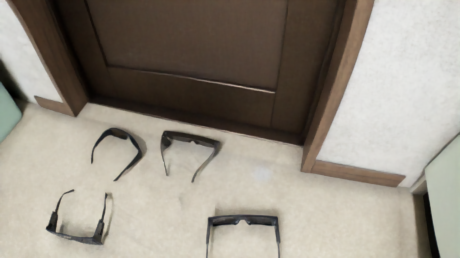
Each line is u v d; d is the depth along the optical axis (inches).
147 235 21.36
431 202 17.44
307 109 25.00
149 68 27.26
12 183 24.05
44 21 21.93
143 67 27.39
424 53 12.65
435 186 17.46
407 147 19.02
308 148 23.23
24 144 28.10
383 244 19.62
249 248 20.63
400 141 18.79
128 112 31.52
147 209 23.10
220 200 23.77
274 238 21.15
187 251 20.48
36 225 20.91
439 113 15.34
